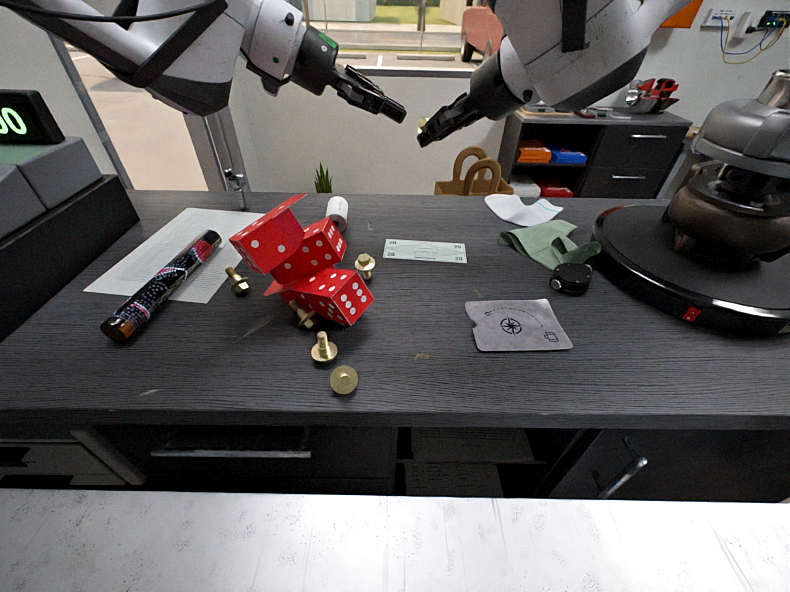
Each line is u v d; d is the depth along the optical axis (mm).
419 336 496
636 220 672
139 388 421
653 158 2163
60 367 442
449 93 2242
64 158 571
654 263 560
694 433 488
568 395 426
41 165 533
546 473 625
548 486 638
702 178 576
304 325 508
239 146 2216
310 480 595
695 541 414
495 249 675
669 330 516
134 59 327
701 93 2244
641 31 281
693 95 2252
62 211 556
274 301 547
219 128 2080
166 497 439
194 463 551
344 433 490
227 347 473
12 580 374
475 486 778
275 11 429
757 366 467
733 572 392
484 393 426
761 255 549
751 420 417
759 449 519
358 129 2383
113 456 677
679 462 548
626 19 275
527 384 437
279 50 445
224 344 477
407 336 496
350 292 441
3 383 422
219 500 437
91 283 571
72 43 293
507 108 454
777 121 425
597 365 463
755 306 484
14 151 538
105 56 308
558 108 339
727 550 408
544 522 426
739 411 414
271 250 428
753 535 420
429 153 2489
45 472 708
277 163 2533
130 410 400
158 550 397
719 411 414
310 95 2248
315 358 443
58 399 407
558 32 284
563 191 2372
